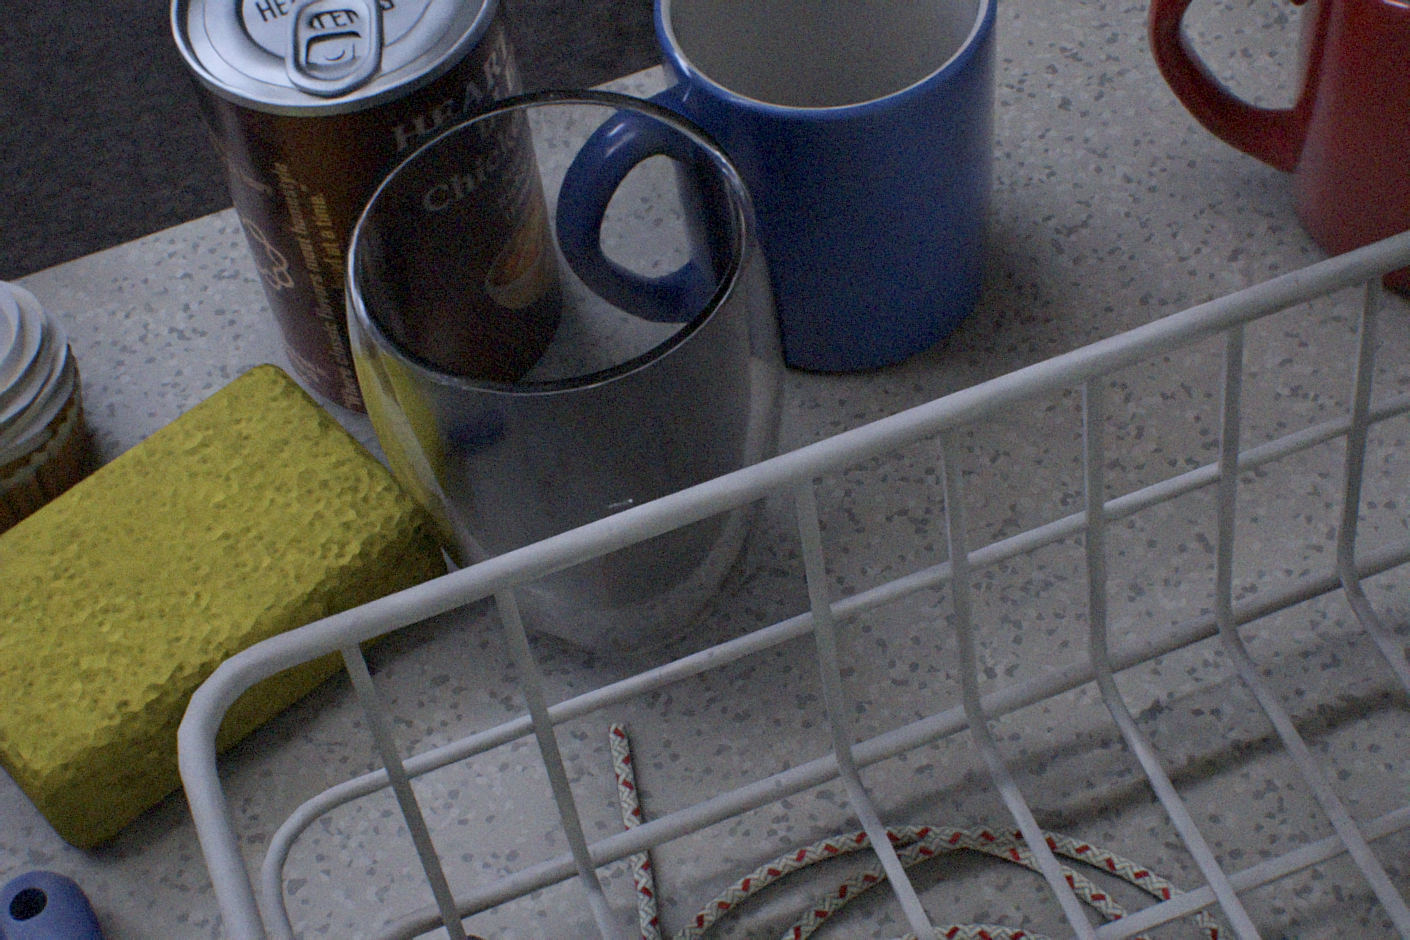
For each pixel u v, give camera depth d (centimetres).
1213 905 53.3
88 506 60.6
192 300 69.0
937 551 61.7
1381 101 60.1
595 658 60.8
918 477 63.1
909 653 60.0
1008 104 70.5
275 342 67.8
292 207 59.6
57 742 56.6
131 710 57.0
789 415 64.6
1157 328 49.0
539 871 54.7
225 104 57.7
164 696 57.3
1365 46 59.3
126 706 57.0
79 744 56.6
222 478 60.7
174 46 209.7
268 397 62.1
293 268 61.7
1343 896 55.2
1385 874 52.9
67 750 56.5
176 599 58.6
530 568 47.2
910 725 56.0
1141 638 56.8
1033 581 60.9
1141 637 56.9
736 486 47.7
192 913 57.7
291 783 59.5
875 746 55.7
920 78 65.6
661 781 58.6
